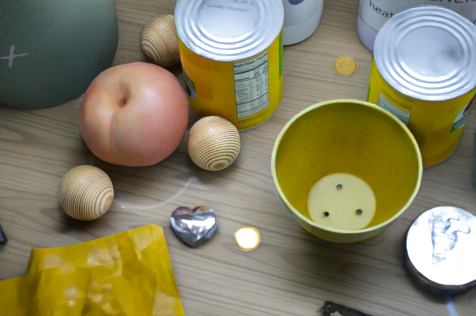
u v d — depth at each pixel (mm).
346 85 764
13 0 619
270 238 708
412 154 665
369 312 680
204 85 697
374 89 677
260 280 694
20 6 630
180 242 709
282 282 693
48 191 732
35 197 731
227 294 690
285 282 693
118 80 687
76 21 681
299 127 682
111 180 734
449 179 724
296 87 765
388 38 662
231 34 668
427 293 685
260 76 689
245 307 685
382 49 659
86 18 690
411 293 685
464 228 684
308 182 716
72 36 692
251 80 687
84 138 701
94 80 703
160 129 682
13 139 754
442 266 672
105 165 740
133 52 785
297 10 738
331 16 794
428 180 724
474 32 661
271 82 709
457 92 641
